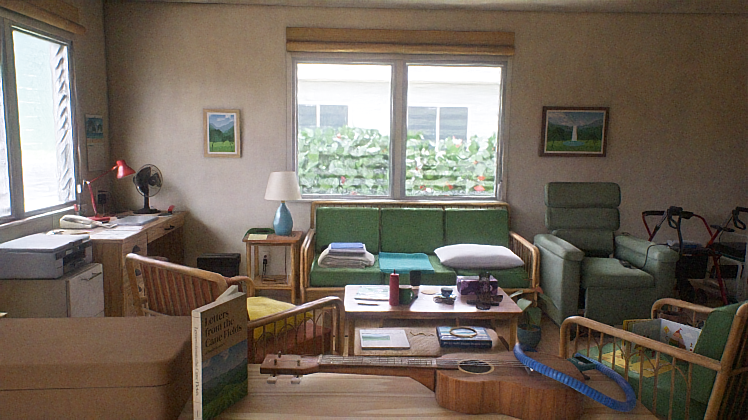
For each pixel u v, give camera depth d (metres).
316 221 4.678
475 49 4.651
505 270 4.212
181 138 4.750
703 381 2.125
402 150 4.827
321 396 1.079
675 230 4.991
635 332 2.487
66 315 3.090
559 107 4.796
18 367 0.927
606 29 4.753
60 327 1.105
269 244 4.447
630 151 4.890
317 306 2.677
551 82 4.793
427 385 1.066
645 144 4.887
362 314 3.110
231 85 4.709
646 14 4.749
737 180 4.953
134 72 4.670
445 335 3.381
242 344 1.057
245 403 1.048
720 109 4.870
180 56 4.666
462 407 1.019
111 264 3.518
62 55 4.082
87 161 4.345
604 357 2.566
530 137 4.846
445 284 4.126
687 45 4.793
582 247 4.467
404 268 4.145
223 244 4.874
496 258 4.166
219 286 2.233
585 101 4.823
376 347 3.270
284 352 2.565
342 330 2.856
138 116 4.716
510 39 4.697
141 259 2.531
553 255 4.077
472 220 4.726
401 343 3.332
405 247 4.669
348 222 4.685
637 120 4.858
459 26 4.710
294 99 4.744
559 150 4.850
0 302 3.070
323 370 1.070
